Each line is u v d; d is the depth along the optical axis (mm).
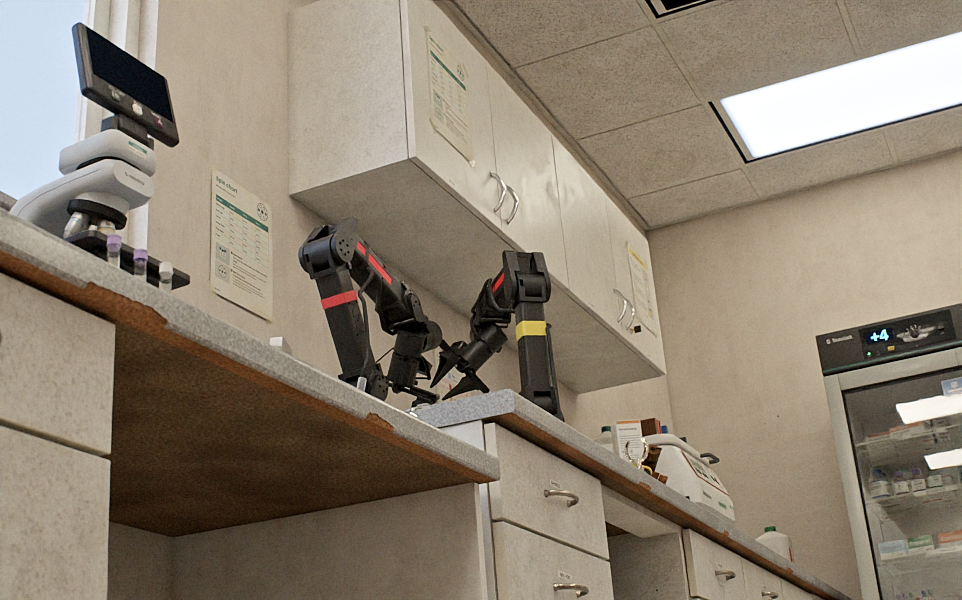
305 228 2828
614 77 4526
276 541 1990
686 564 2882
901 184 5329
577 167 3807
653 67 4483
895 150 5229
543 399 2477
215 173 2530
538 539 2032
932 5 4236
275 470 1734
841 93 4773
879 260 5258
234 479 1763
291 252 2743
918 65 4620
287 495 1870
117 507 1866
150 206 2300
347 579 1912
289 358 1410
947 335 4340
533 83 4521
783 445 5165
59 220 1661
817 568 4932
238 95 2691
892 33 4384
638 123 4850
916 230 5232
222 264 2474
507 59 4362
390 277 2437
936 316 4380
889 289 5197
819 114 4913
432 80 2870
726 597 3082
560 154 3674
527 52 4331
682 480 3187
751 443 5226
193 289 2365
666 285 5643
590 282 3640
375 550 1909
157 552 2032
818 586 4100
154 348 1268
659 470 3223
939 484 4315
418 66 2816
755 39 4361
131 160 1629
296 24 2969
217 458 1658
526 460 2067
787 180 5405
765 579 3549
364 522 1934
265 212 2677
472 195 2933
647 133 4928
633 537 2936
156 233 2298
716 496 3318
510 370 3784
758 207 5581
